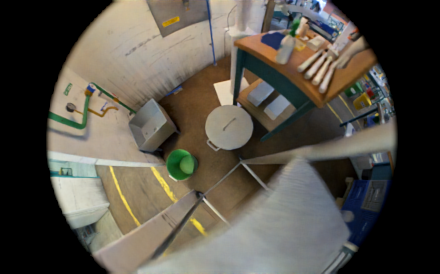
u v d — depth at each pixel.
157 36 0.636
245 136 0.738
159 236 0.295
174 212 0.523
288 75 0.357
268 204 0.129
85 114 0.281
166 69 1.066
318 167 1.026
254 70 0.547
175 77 1.275
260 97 0.844
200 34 0.924
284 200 0.128
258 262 0.098
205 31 0.919
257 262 0.098
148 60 0.794
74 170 1.150
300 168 0.138
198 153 1.158
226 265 0.100
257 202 0.133
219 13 0.749
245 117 0.774
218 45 1.251
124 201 1.009
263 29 1.310
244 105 0.929
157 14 0.427
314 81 0.293
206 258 0.106
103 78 0.521
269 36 0.344
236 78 0.695
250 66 0.544
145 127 1.080
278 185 0.135
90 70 0.353
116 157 0.485
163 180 1.091
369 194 0.390
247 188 1.038
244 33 0.509
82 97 0.318
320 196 0.121
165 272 0.089
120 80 0.702
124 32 0.372
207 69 1.492
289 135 1.159
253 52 0.400
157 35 0.626
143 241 0.215
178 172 1.019
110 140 0.504
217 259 0.105
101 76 0.490
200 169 1.112
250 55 0.472
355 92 1.046
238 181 1.062
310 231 0.105
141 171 1.125
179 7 0.475
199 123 1.248
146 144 0.831
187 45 0.966
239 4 0.305
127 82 0.789
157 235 0.292
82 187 0.637
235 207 0.990
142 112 0.942
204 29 0.884
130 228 0.891
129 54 0.579
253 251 0.107
